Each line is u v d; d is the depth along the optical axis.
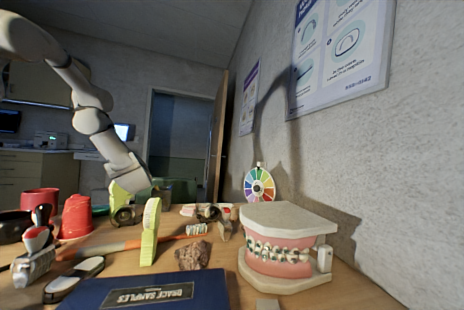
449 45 0.285
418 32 0.328
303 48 0.698
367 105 0.415
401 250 0.324
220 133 1.812
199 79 2.773
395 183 0.343
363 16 0.441
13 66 1.835
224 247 0.453
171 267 0.360
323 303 0.300
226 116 2.544
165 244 0.444
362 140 0.420
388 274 0.342
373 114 0.399
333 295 0.320
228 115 2.377
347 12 0.493
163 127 3.912
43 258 0.301
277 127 0.876
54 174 1.901
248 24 1.688
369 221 0.387
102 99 0.430
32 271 0.283
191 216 0.646
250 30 1.590
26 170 1.701
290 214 0.386
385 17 0.379
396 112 0.353
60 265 0.339
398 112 0.349
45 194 0.523
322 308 0.290
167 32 2.112
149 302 0.220
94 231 0.479
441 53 0.293
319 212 0.539
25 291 0.275
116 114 2.436
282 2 0.949
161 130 3.902
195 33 2.085
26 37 0.234
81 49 2.284
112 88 2.409
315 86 0.604
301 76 0.695
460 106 0.267
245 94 1.547
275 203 0.469
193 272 0.281
